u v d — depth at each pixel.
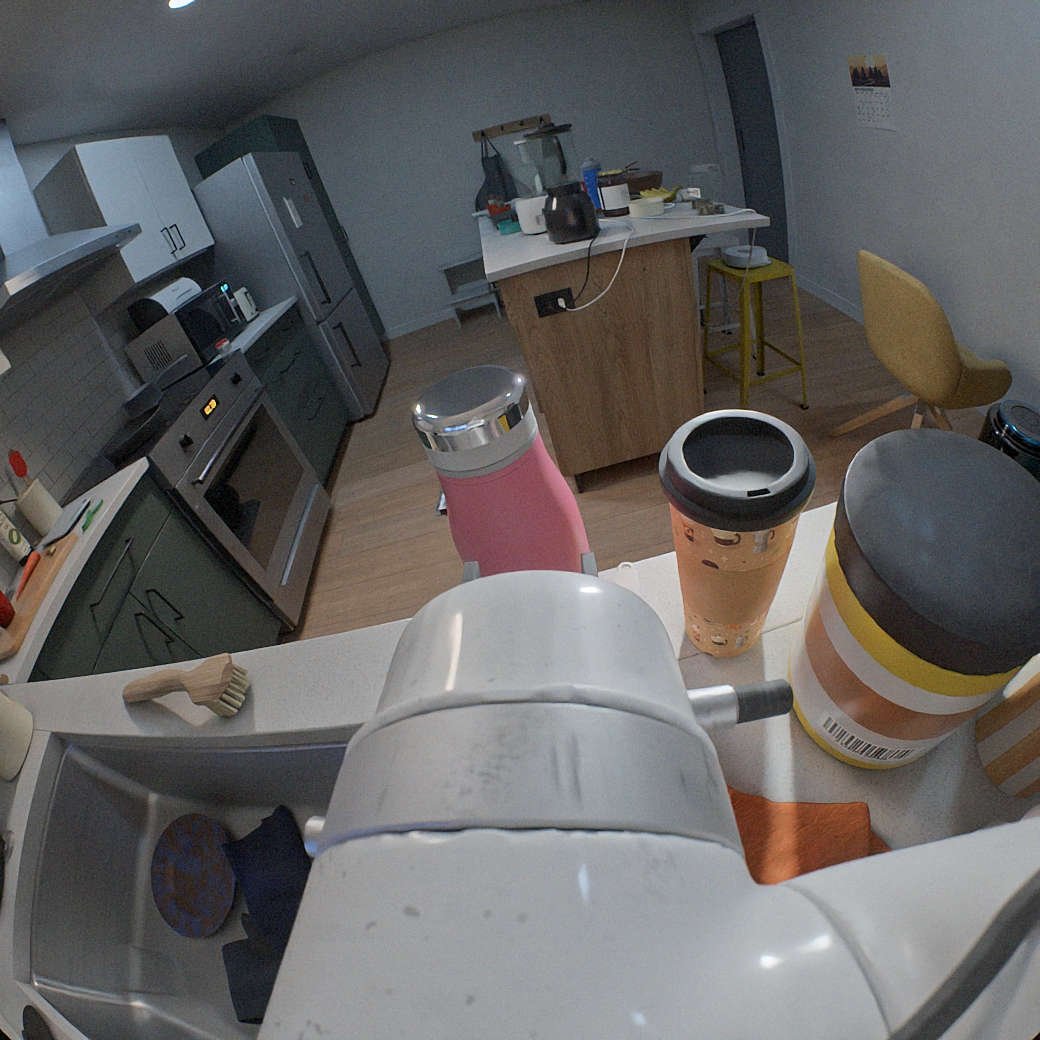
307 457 2.138
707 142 2.939
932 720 0.152
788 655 0.290
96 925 0.297
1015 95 0.484
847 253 2.116
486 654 0.092
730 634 0.278
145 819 0.504
